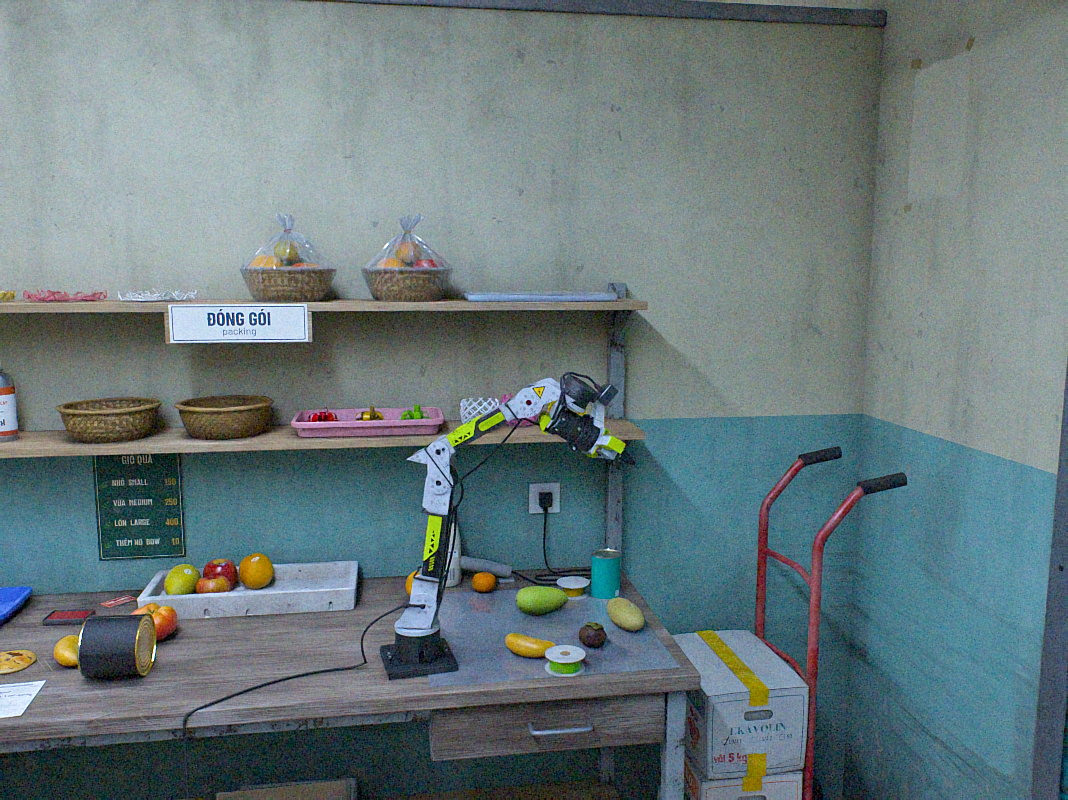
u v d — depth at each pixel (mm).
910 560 2379
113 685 1813
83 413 2048
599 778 2570
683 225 2443
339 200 2293
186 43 2186
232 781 2465
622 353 2424
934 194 2241
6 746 1704
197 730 1757
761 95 2426
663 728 1902
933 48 2234
